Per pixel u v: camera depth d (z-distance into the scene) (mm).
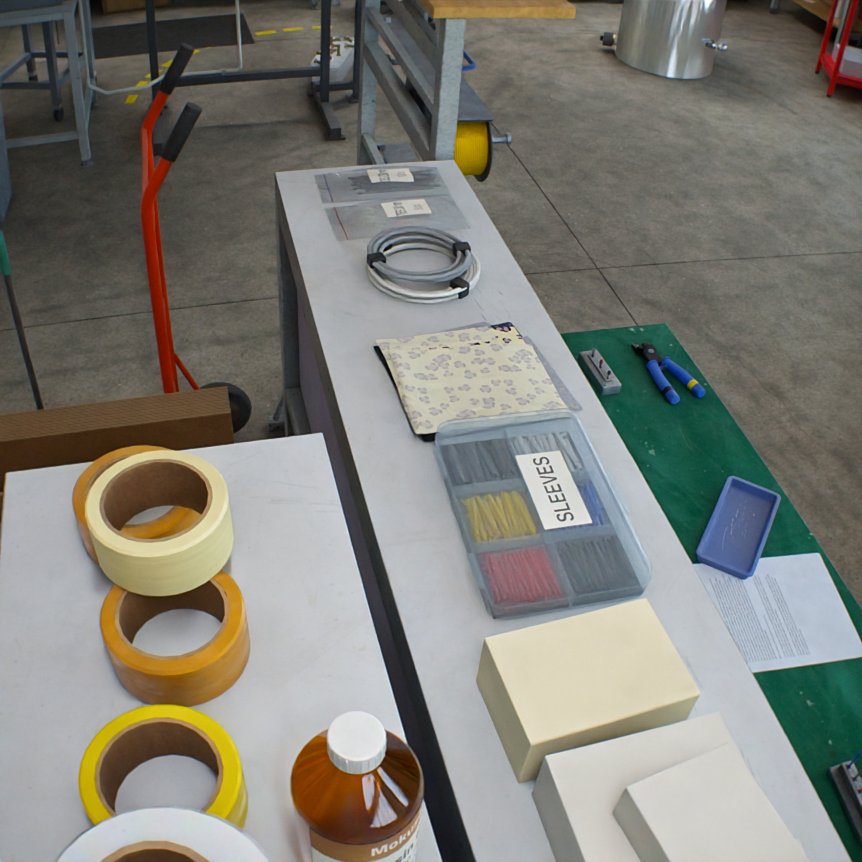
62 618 674
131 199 3690
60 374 2845
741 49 5780
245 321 3113
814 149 4624
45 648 652
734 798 607
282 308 1607
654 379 1766
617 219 3823
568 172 4113
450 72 1466
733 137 4611
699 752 683
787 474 2745
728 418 1712
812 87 5380
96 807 517
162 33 5220
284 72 4209
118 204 3656
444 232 1295
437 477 986
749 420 2921
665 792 610
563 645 754
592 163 4205
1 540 724
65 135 3765
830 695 1264
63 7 3385
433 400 1057
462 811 708
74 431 1585
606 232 3733
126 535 620
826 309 3454
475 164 1668
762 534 1486
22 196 3679
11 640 653
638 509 972
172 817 312
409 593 870
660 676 735
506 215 3770
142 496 690
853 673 1295
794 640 1337
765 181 4251
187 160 3971
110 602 633
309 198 1410
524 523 927
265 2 5751
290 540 753
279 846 558
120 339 2997
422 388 1069
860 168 4514
